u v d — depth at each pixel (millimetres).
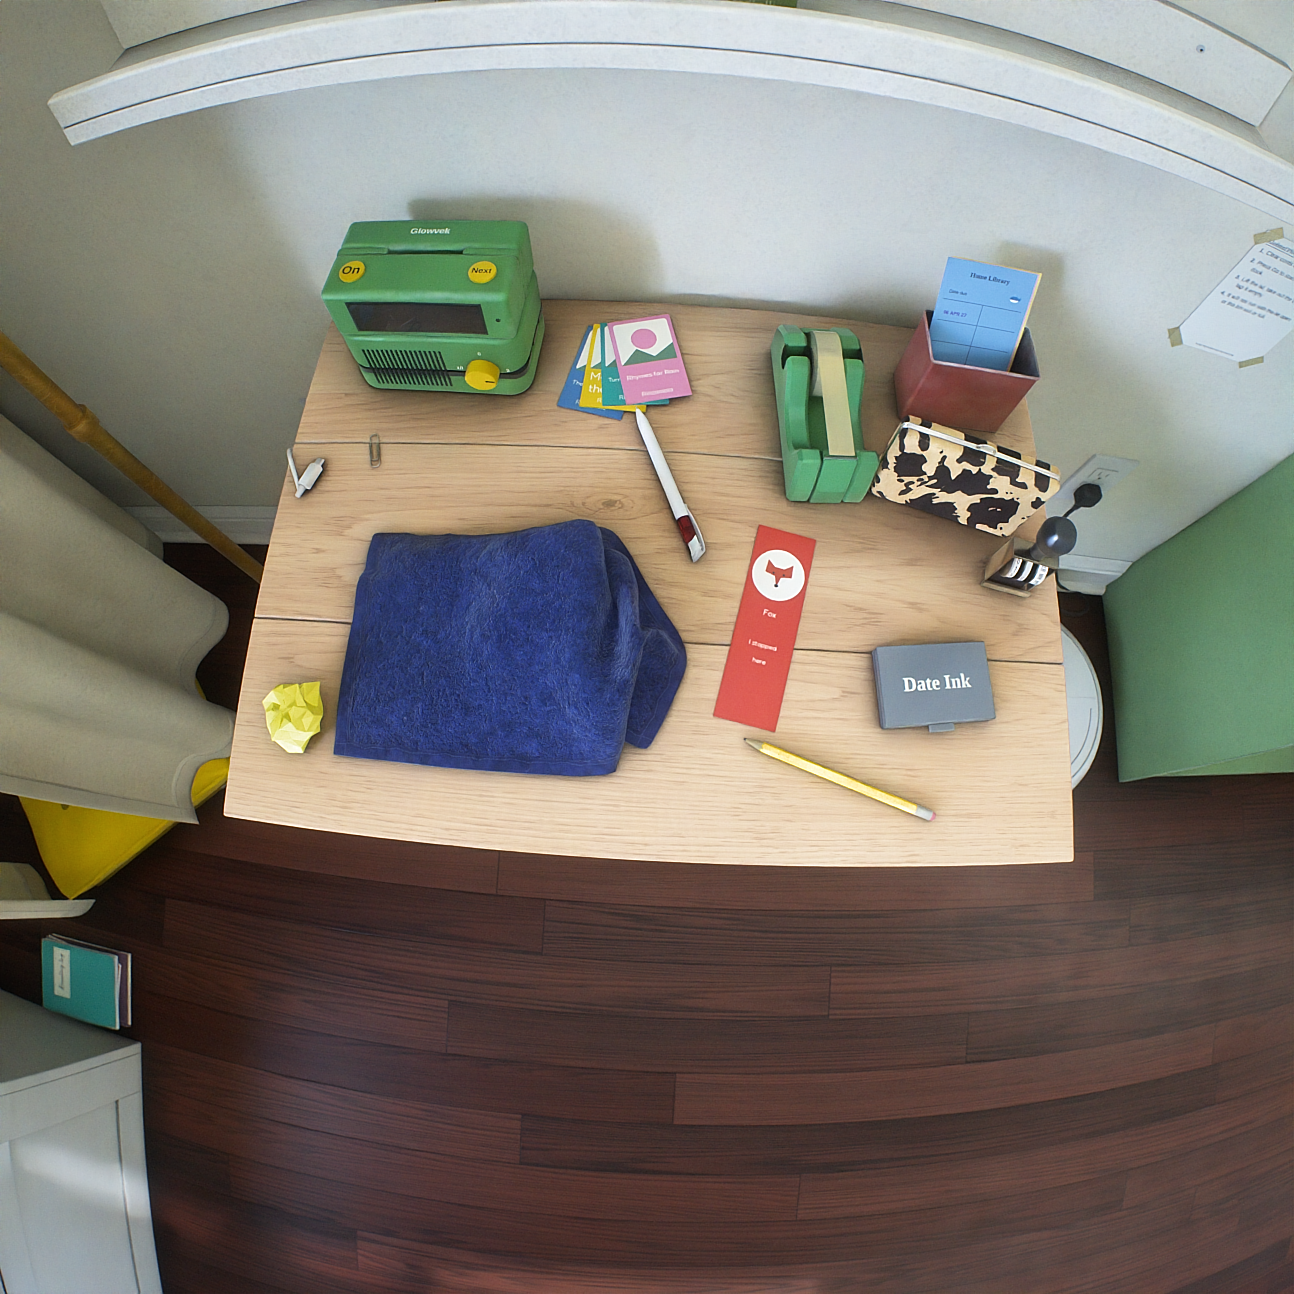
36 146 390
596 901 1041
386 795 492
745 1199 915
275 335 682
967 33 322
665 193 514
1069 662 1065
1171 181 415
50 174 424
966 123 416
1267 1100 926
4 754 574
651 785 500
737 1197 916
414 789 494
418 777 497
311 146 456
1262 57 273
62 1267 590
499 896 1039
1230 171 300
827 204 511
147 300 607
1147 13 282
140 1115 895
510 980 1005
